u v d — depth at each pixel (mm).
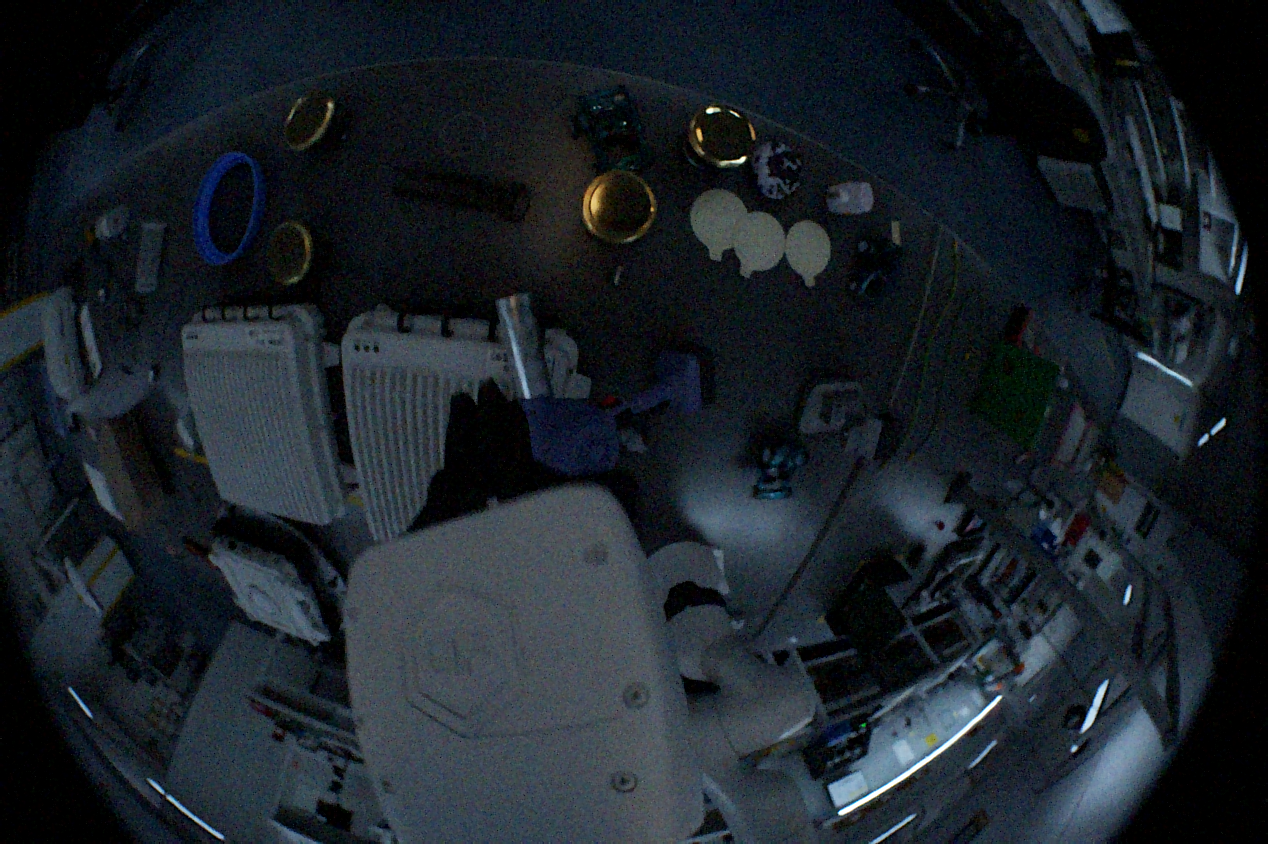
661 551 665
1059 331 1687
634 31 839
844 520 727
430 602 84
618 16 801
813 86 964
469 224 402
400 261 405
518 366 332
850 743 2002
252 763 907
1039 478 946
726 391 549
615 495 119
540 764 56
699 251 456
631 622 75
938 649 3136
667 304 482
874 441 447
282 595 486
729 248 457
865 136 1065
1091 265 1435
